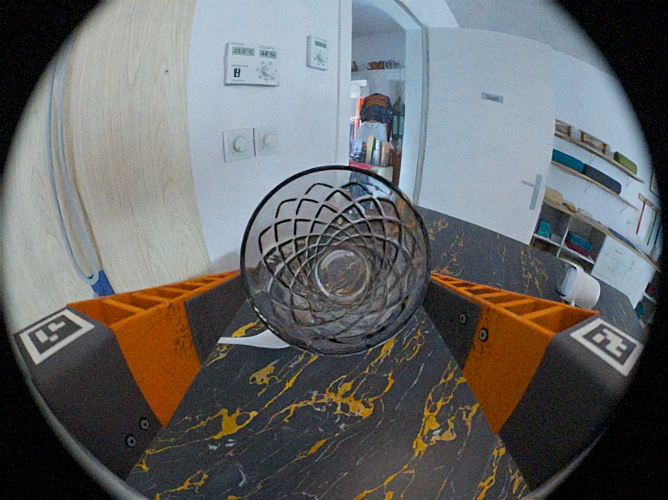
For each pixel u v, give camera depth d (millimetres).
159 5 163
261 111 526
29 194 121
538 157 875
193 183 443
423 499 118
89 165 234
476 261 575
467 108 1076
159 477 106
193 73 344
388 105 2888
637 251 656
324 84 640
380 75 2765
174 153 381
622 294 305
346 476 163
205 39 314
